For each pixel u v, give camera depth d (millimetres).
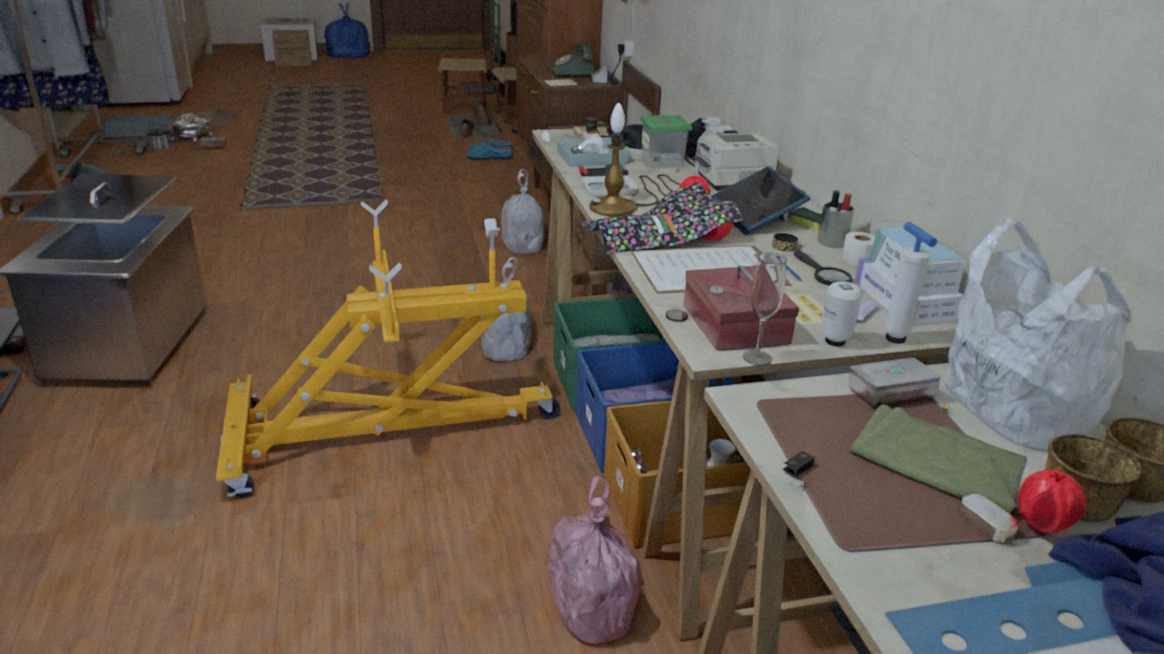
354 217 4320
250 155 5100
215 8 7302
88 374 2874
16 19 3826
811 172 2561
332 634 2050
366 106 6104
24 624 2043
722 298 1772
